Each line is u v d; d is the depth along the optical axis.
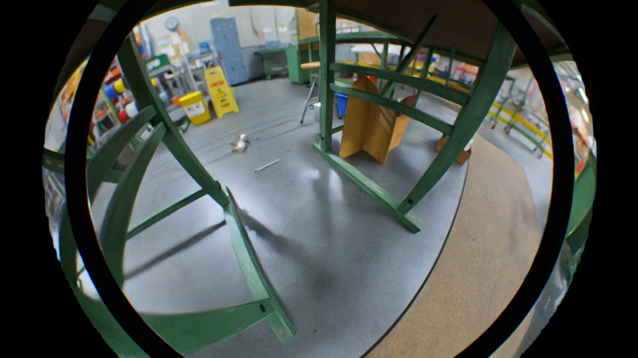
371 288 0.379
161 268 0.352
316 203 0.644
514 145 1.131
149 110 0.199
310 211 0.614
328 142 0.796
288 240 0.516
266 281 0.399
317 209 0.621
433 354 0.163
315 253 0.480
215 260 0.432
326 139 0.767
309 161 0.861
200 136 1.185
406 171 0.785
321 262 0.455
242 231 0.518
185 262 0.401
